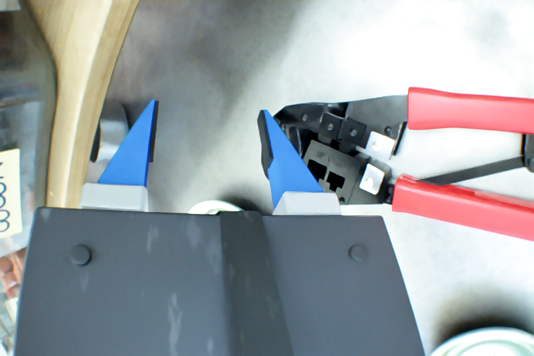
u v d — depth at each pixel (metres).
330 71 0.181
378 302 0.096
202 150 0.257
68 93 0.139
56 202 0.187
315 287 0.094
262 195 0.234
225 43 0.218
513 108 0.115
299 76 0.193
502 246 0.146
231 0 0.205
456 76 0.142
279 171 0.136
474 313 0.163
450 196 0.143
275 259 0.097
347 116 0.166
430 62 0.148
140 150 0.124
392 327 0.092
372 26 0.160
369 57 0.166
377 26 0.158
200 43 0.231
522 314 0.144
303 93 0.195
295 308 0.089
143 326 0.074
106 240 0.085
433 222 0.168
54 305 0.069
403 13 0.148
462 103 0.129
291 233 0.104
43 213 0.083
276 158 0.141
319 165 0.197
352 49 0.170
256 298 0.082
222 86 0.229
